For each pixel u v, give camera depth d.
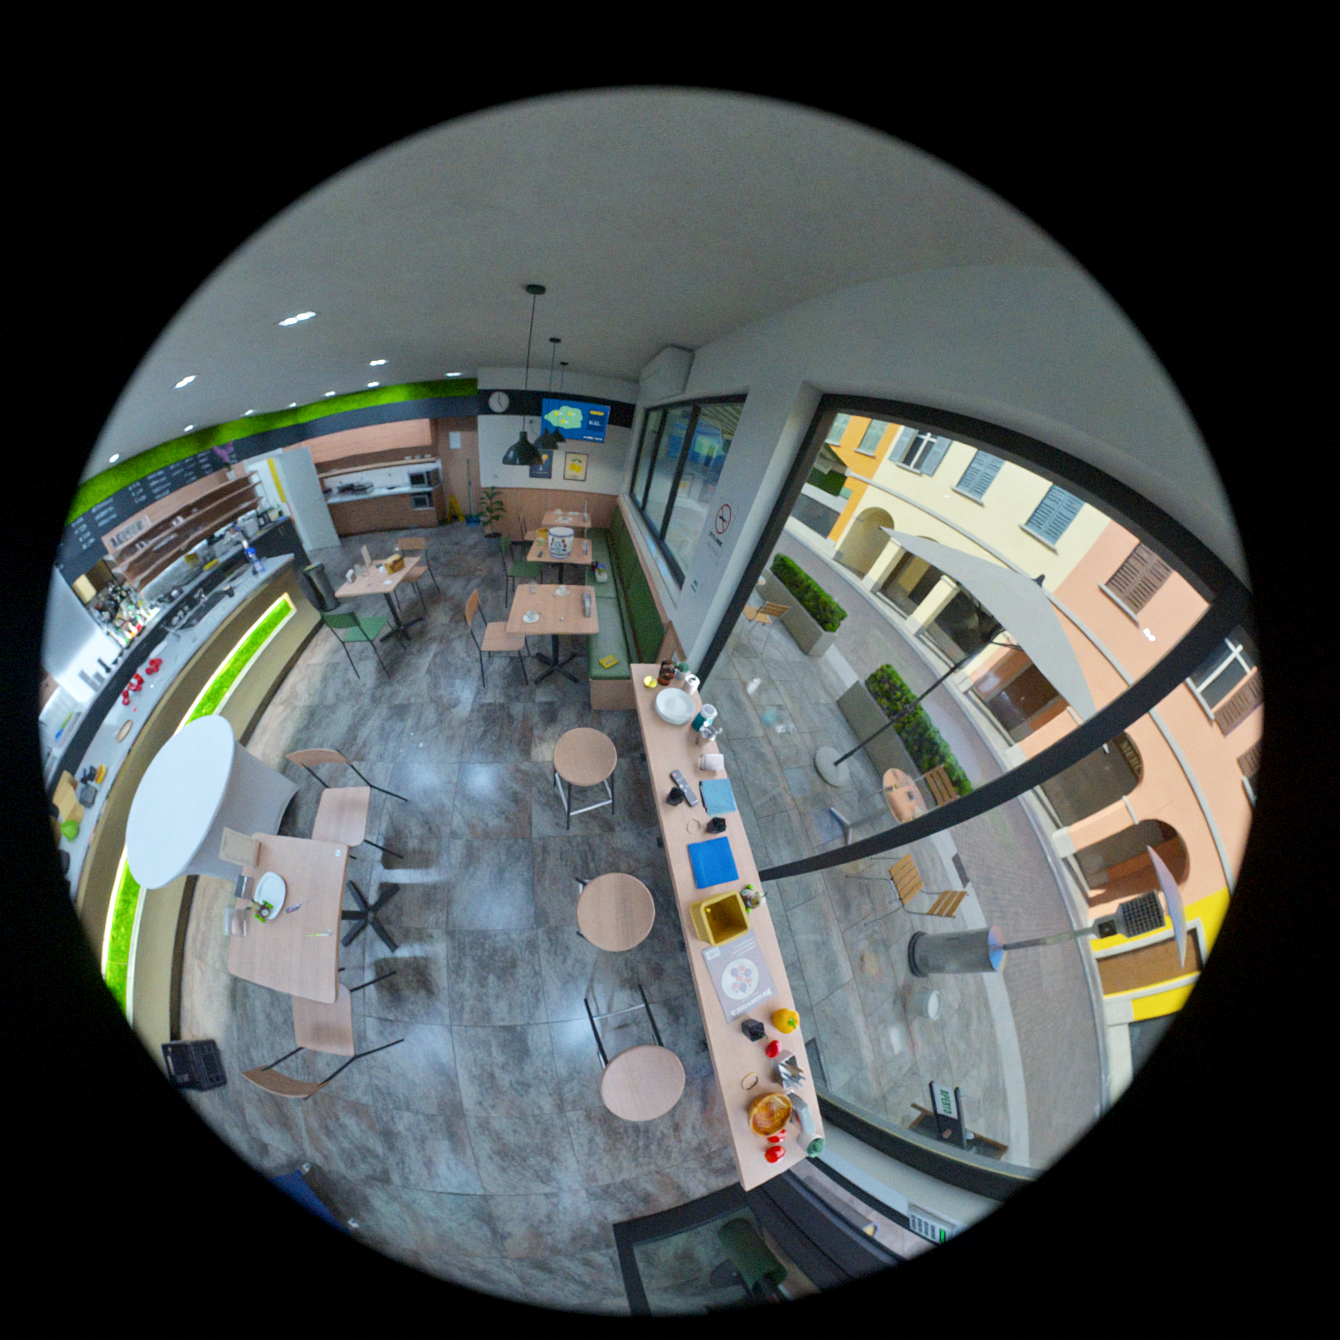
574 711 2.464
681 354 1.191
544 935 1.361
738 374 0.854
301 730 1.553
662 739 1.236
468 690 2.322
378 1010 0.742
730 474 1.064
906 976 1.374
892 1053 0.936
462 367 1.932
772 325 0.575
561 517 3.547
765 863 1.952
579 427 2.966
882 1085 0.763
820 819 2.296
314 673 1.904
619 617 2.722
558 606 2.157
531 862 1.627
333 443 2.416
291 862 0.640
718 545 1.227
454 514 4.694
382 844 1.365
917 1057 0.863
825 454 1.570
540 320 0.910
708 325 0.798
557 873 1.627
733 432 2.647
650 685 1.387
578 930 1.430
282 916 0.494
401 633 2.528
